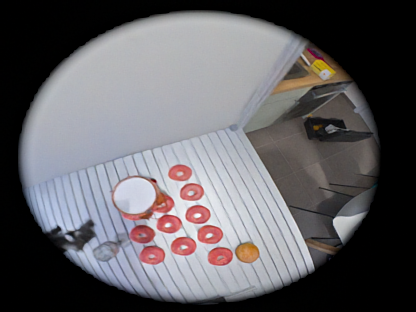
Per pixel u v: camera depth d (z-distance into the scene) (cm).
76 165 57.1
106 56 20.6
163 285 50.8
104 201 59.8
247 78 38.3
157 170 64.7
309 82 82.5
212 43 24.5
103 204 59.3
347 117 186.6
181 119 49.7
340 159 166.2
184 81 32.6
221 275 53.0
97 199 59.8
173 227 55.9
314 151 167.5
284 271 53.7
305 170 160.0
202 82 34.8
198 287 51.0
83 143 43.4
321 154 166.9
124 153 62.3
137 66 24.7
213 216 60.0
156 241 56.1
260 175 67.1
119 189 55.0
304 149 167.7
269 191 65.1
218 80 35.8
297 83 81.4
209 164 66.5
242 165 67.0
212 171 65.6
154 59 24.5
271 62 34.1
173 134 59.5
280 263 54.8
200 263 54.5
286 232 58.9
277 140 169.4
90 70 21.9
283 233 58.8
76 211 57.7
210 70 31.6
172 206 58.5
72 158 50.1
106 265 51.8
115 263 52.4
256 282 52.1
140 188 54.9
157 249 53.2
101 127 39.1
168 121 48.2
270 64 34.8
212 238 55.5
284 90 80.9
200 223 57.1
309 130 167.2
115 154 60.1
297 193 152.0
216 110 51.2
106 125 39.0
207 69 31.0
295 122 178.2
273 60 33.5
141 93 32.0
